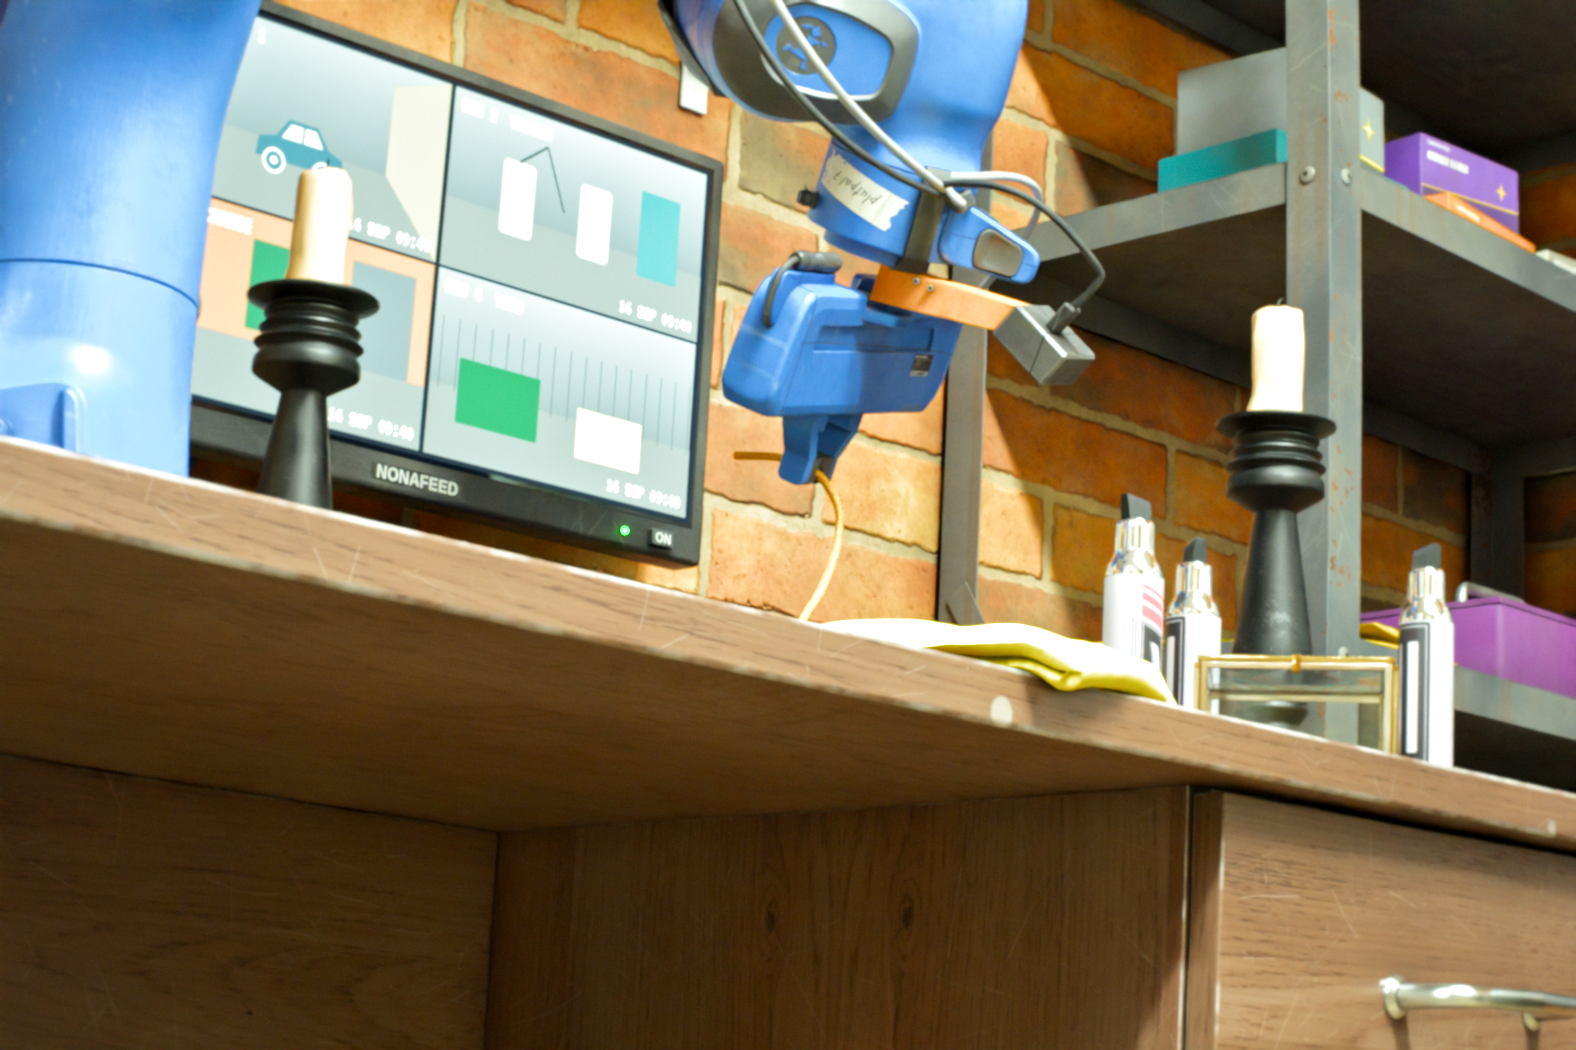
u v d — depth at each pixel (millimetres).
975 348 2136
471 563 932
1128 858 1265
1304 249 1919
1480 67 2539
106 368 1116
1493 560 2669
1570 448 2624
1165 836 1252
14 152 1131
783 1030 1406
